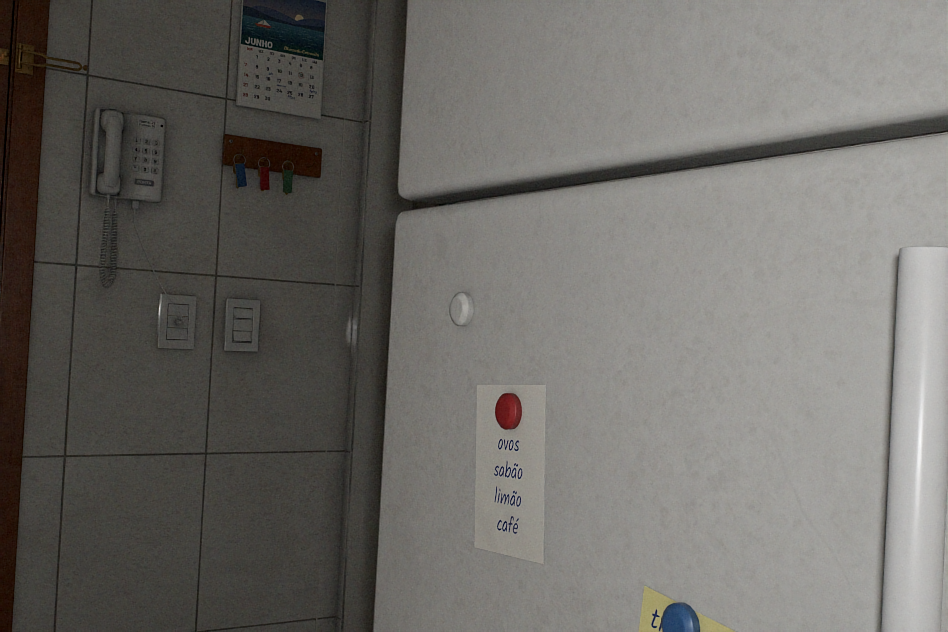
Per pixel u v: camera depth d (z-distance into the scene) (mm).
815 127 534
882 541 484
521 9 757
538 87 734
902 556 407
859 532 494
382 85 2551
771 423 542
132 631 2275
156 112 2287
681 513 594
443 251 832
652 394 619
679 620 579
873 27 503
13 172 2120
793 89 542
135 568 2277
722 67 586
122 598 2263
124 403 2259
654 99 632
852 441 500
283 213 2450
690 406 592
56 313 2181
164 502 2309
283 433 2458
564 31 712
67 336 2193
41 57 2146
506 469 741
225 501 2384
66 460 2196
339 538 2541
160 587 2307
